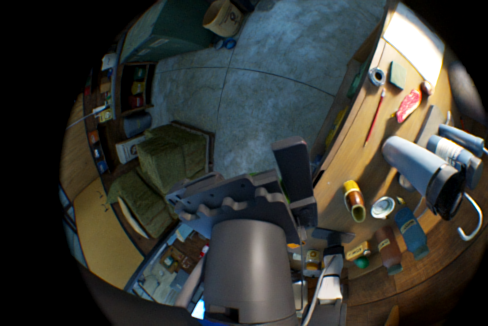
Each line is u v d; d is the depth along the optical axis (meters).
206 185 0.064
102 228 0.437
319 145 0.951
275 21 0.524
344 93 0.683
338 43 0.556
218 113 1.198
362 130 0.264
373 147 0.275
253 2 0.348
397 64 0.120
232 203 0.063
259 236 0.063
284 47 0.698
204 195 0.061
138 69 0.571
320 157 0.925
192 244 2.583
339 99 0.719
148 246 0.793
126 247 0.592
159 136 0.953
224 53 0.790
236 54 0.793
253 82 0.949
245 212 0.065
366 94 0.212
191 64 0.873
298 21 0.493
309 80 0.839
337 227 0.463
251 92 1.009
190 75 0.962
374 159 0.290
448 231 0.144
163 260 1.858
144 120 1.320
